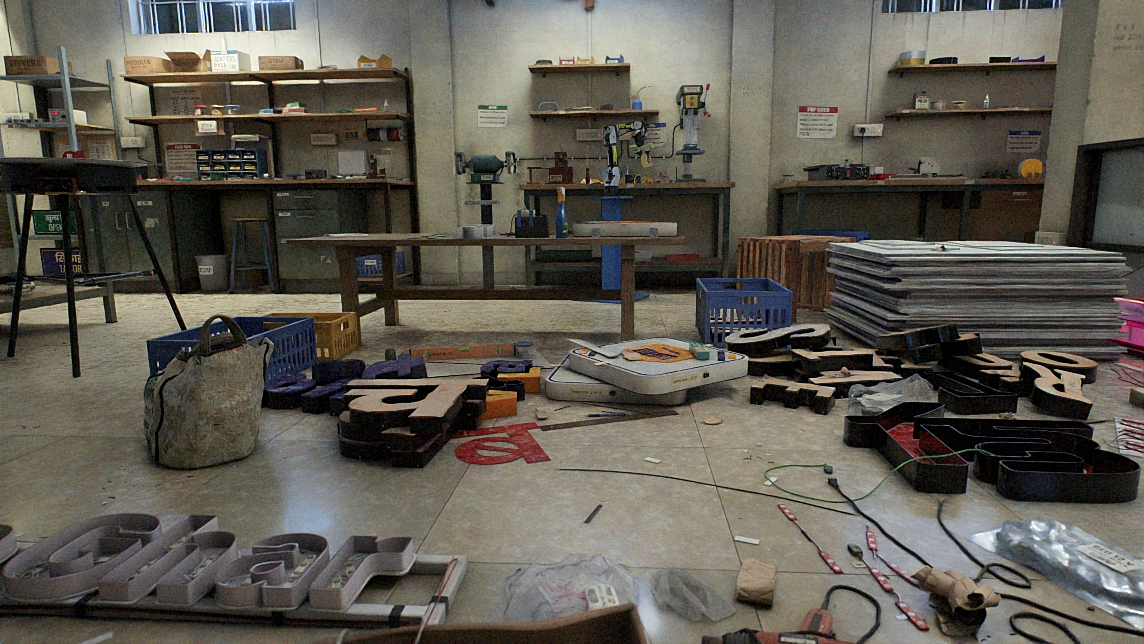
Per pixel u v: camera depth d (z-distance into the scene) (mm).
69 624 1023
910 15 4912
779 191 5125
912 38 4937
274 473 1601
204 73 5015
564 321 3688
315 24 5224
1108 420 1939
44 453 1746
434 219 5346
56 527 1337
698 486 1507
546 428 1901
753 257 3759
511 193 5345
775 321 3226
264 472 1608
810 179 5001
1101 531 1285
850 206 5172
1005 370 2297
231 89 5368
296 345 2562
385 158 5371
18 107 5429
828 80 5029
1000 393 2038
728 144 5160
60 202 2587
